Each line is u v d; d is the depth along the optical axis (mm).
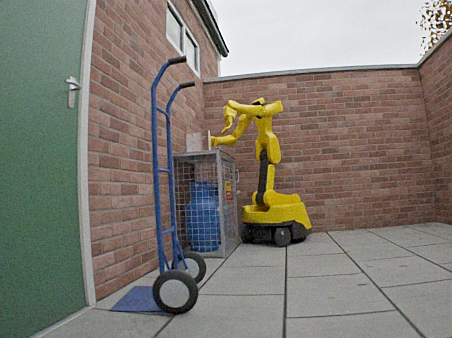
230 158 3057
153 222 2206
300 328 1064
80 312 1254
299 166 3674
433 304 1079
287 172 3693
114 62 1772
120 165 1802
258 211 3127
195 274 1708
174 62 1416
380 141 3526
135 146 2011
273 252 2586
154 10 2415
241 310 1301
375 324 1007
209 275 1947
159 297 1262
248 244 3081
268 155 3039
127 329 1108
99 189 1567
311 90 3714
